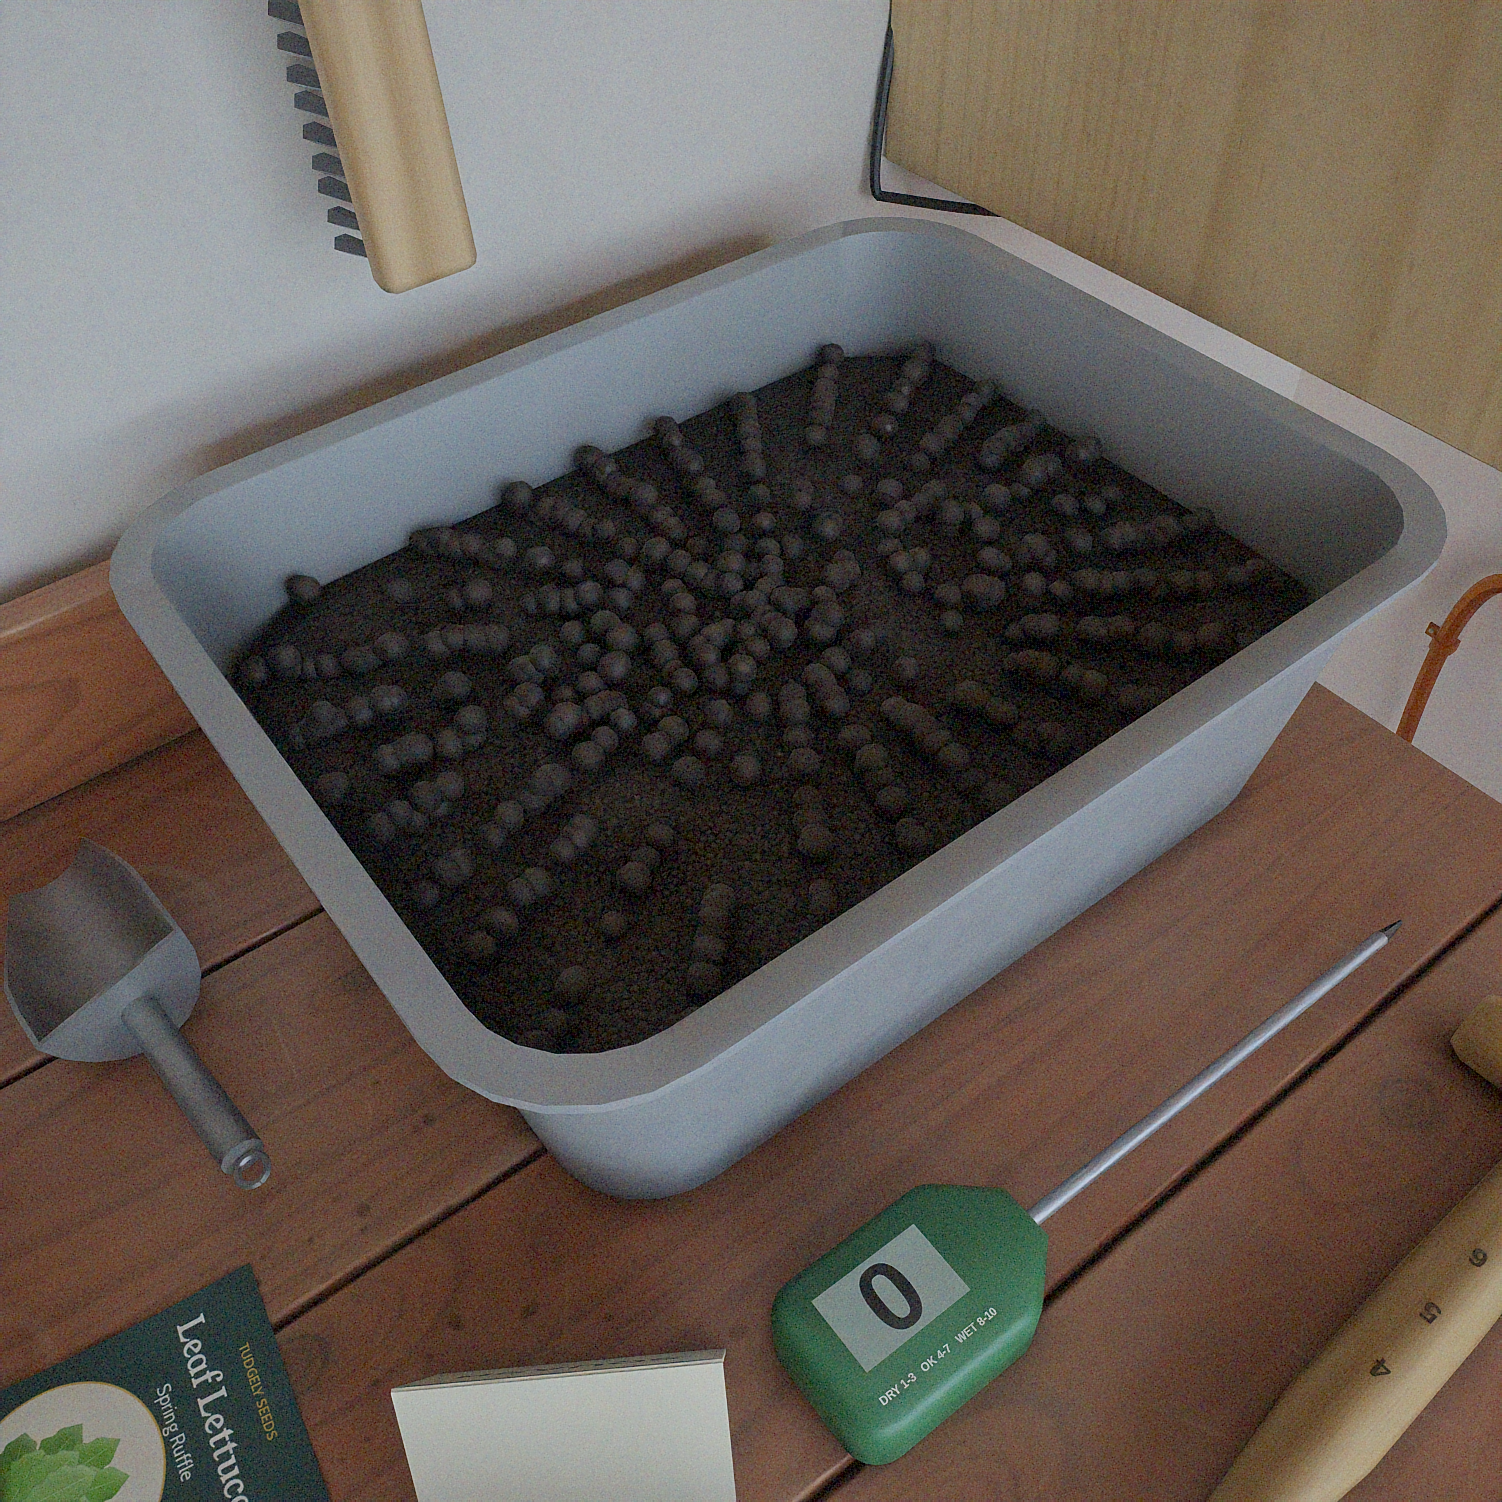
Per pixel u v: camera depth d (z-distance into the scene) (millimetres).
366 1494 404
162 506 504
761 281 613
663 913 436
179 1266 453
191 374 564
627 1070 341
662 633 505
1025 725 475
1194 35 544
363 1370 429
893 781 458
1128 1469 403
